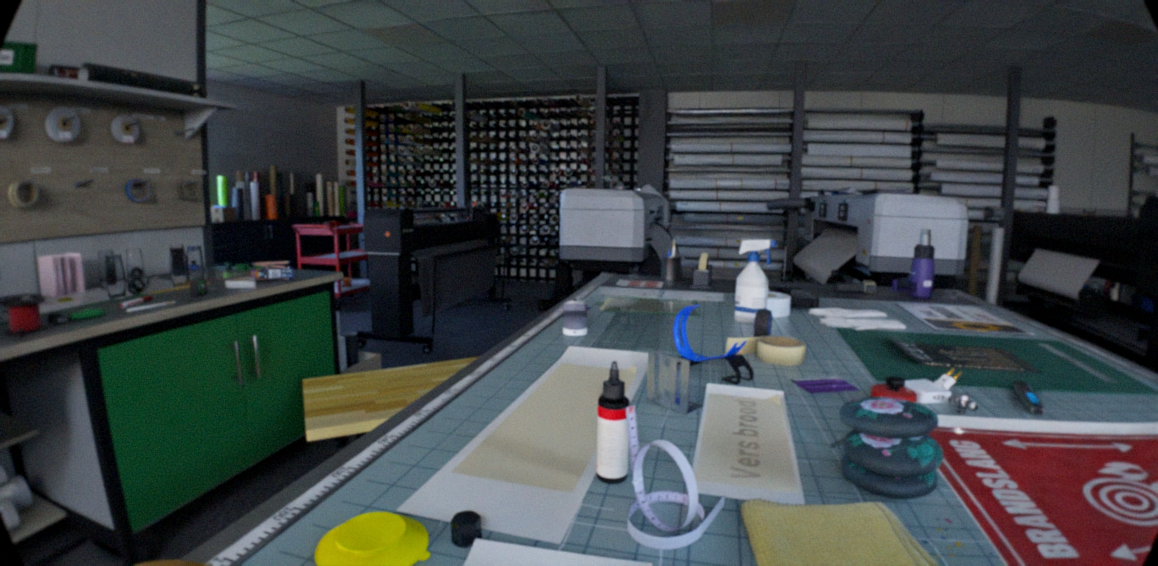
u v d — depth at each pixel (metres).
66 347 1.341
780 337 1.193
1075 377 0.991
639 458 0.572
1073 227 4.033
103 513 1.563
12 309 1.254
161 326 1.658
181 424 1.738
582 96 6.867
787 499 0.604
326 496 0.596
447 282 4.682
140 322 1.554
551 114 7.171
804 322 1.514
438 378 2.382
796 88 5.399
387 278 4.154
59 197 1.900
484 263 5.432
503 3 3.928
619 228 3.551
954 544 0.504
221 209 5.943
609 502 0.601
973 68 5.113
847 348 1.244
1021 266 6.224
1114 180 6.042
